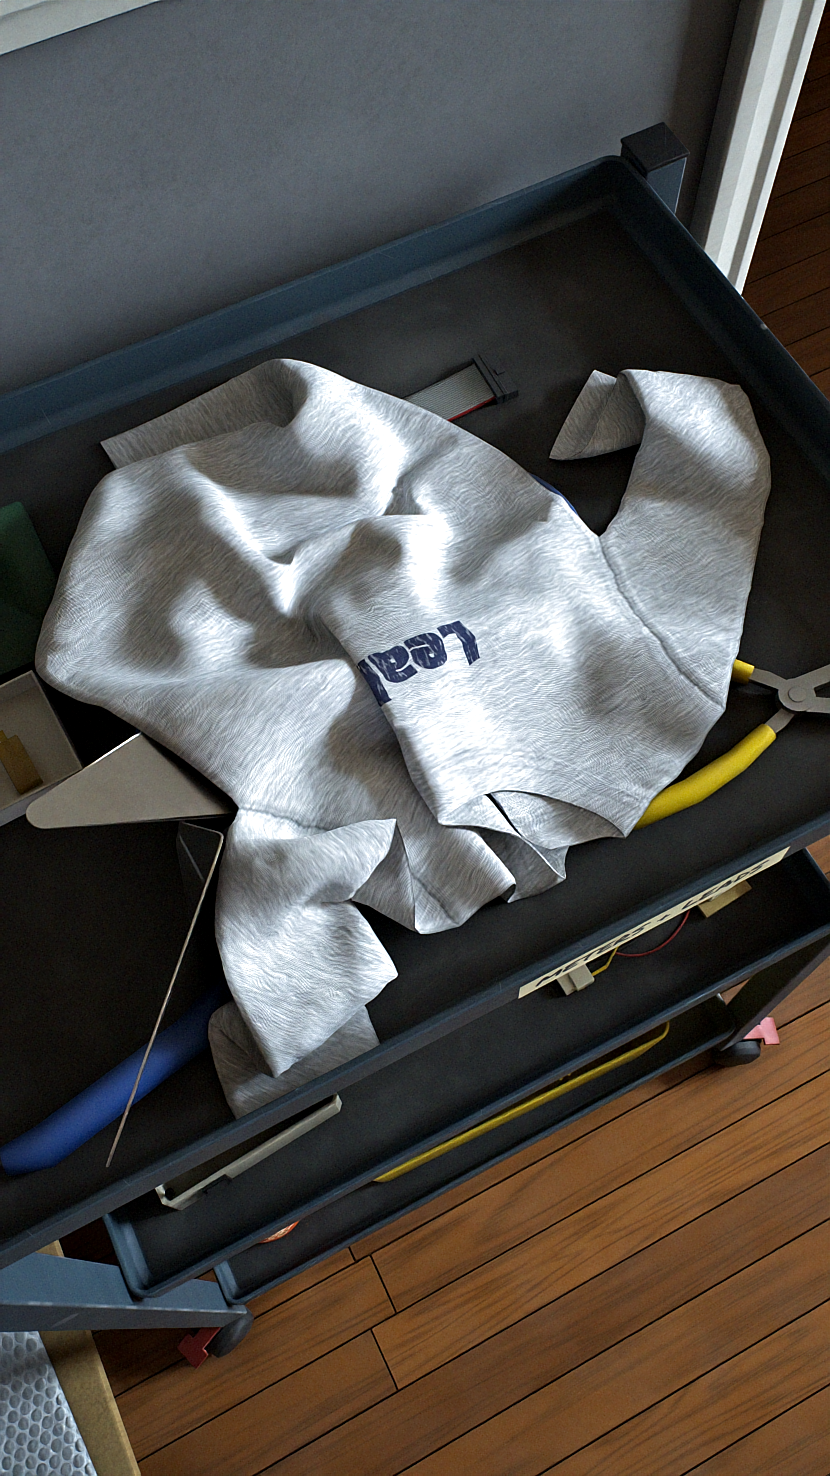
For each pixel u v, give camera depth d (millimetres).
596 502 630
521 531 608
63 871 553
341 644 548
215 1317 1060
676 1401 1193
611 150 749
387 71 629
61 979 533
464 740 550
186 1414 1198
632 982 859
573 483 635
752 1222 1258
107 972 534
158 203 629
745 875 534
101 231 627
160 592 579
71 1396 1028
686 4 685
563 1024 848
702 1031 1200
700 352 669
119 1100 496
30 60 540
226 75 589
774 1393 1194
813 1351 1209
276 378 647
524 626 570
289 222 678
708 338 673
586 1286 1237
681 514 623
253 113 613
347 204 687
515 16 638
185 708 524
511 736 566
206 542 578
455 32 629
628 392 649
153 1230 799
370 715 548
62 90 558
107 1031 523
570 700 577
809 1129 1294
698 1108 1305
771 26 705
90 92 565
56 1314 632
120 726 583
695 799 551
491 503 627
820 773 565
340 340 679
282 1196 806
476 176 715
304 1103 496
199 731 521
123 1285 756
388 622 553
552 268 697
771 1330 1217
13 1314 571
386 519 591
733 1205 1265
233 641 571
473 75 656
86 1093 497
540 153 723
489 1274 1243
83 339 678
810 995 1352
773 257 1802
